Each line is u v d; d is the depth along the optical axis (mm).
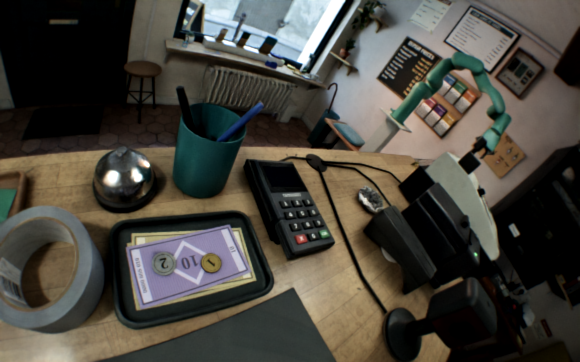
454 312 181
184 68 1657
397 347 232
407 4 1553
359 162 589
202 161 225
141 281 169
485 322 156
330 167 489
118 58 1258
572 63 517
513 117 1092
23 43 666
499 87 1133
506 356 1044
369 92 2122
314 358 196
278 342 195
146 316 153
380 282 323
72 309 99
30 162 164
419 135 1775
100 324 128
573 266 702
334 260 311
